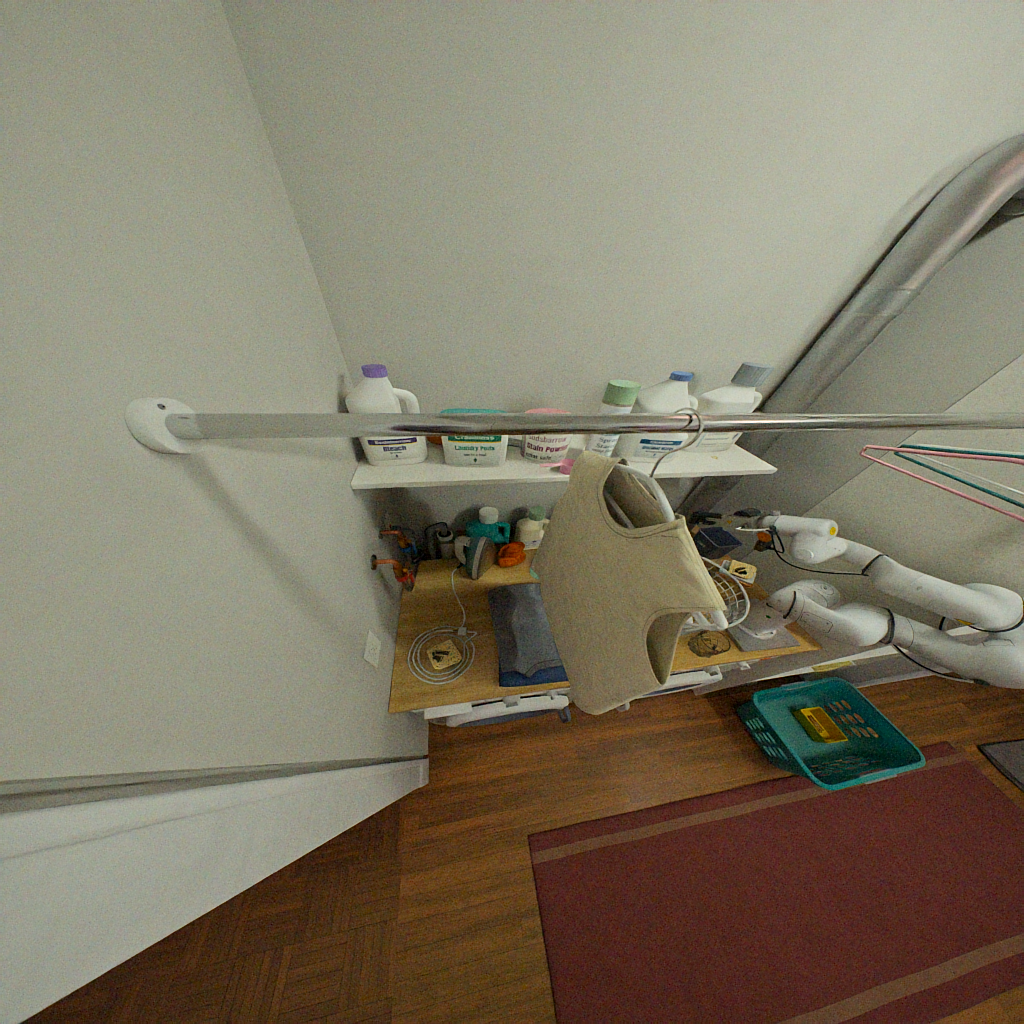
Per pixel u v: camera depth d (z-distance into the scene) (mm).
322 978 892
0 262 158
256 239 385
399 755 854
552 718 1455
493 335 681
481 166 482
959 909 1057
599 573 469
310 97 412
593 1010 873
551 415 275
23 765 151
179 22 290
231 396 316
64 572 172
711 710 1521
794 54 439
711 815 1211
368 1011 856
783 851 1145
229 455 306
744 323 738
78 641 176
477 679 847
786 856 1135
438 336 667
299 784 369
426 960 924
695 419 296
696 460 823
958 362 678
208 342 292
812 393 825
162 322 246
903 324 754
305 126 430
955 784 1335
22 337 163
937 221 574
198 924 952
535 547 1261
